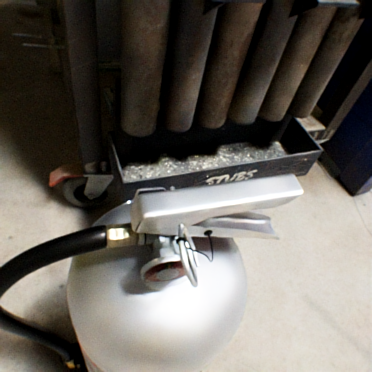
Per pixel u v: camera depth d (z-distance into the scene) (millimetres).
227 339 277
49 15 942
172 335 249
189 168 637
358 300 746
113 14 455
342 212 916
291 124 705
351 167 948
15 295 621
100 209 779
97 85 488
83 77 470
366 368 650
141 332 247
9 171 803
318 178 990
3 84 1009
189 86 458
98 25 460
